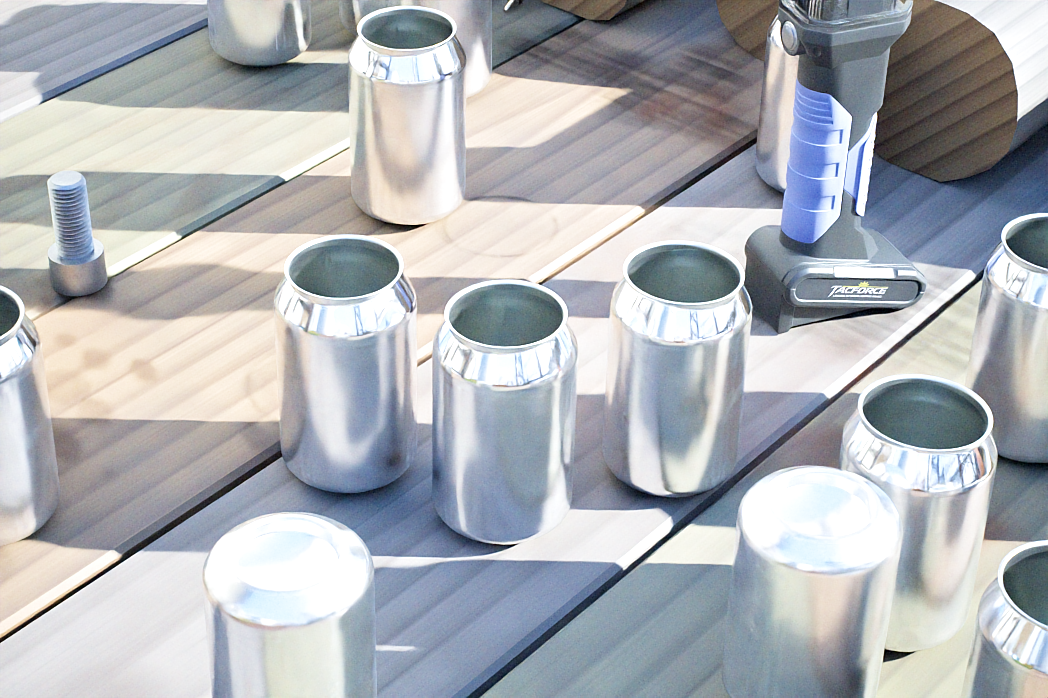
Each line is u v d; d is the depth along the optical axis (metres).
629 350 0.991
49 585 0.977
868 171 1.128
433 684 0.931
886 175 1.298
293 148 1.308
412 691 0.928
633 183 1.282
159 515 1.020
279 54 1.376
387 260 1.014
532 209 1.255
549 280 1.194
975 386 1.058
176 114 1.339
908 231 1.246
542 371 0.947
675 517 1.030
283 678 0.818
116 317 1.154
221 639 0.821
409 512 1.026
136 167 1.285
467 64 1.332
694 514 1.041
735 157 1.311
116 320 1.152
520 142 1.319
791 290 1.134
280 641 0.807
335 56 1.407
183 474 1.045
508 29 1.445
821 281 1.140
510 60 1.420
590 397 1.106
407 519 1.022
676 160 1.306
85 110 1.340
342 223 1.237
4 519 0.978
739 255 1.220
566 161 1.302
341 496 1.035
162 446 1.063
